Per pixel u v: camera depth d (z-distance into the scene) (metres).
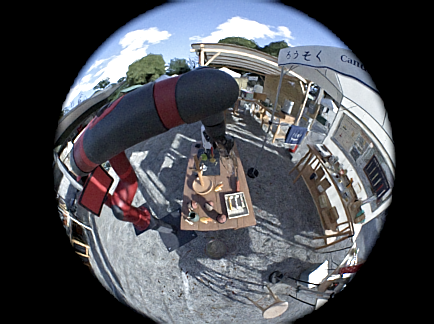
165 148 2.246
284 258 0.789
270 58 0.951
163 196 1.427
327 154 0.982
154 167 1.830
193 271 0.719
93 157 0.065
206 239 1.055
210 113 0.137
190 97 0.098
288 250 0.864
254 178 1.738
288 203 1.392
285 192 1.527
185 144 2.373
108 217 0.861
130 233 0.866
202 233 1.111
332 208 0.819
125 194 0.338
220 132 0.326
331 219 0.762
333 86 0.473
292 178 1.745
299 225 1.101
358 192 0.415
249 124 3.200
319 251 0.663
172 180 1.649
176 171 1.793
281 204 1.385
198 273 0.706
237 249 0.971
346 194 0.534
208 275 0.700
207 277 0.679
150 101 0.079
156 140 2.515
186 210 0.606
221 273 0.729
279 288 0.431
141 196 1.360
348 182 0.666
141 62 6.955
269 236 1.063
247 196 0.693
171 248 0.891
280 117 2.038
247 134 2.721
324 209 0.885
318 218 1.096
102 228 0.630
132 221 0.408
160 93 0.082
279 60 0.468
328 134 1.111
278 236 1.043
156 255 0.778
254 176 1.700
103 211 0.883
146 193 1.411
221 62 2.129
